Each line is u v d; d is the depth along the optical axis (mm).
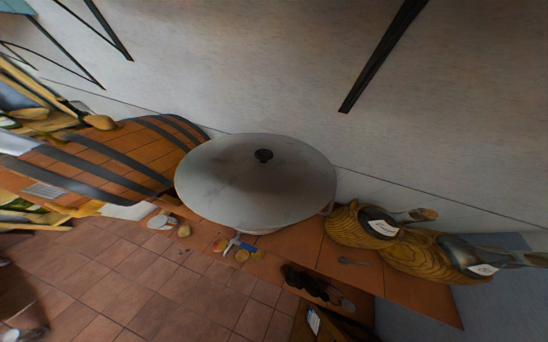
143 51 330
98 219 1119
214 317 825
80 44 379
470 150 270
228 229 515
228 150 281
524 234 398
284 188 230
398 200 481
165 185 446
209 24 240
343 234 430
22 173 258
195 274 954
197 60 303
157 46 307
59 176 277
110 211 645
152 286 885
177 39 280
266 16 208
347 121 305
